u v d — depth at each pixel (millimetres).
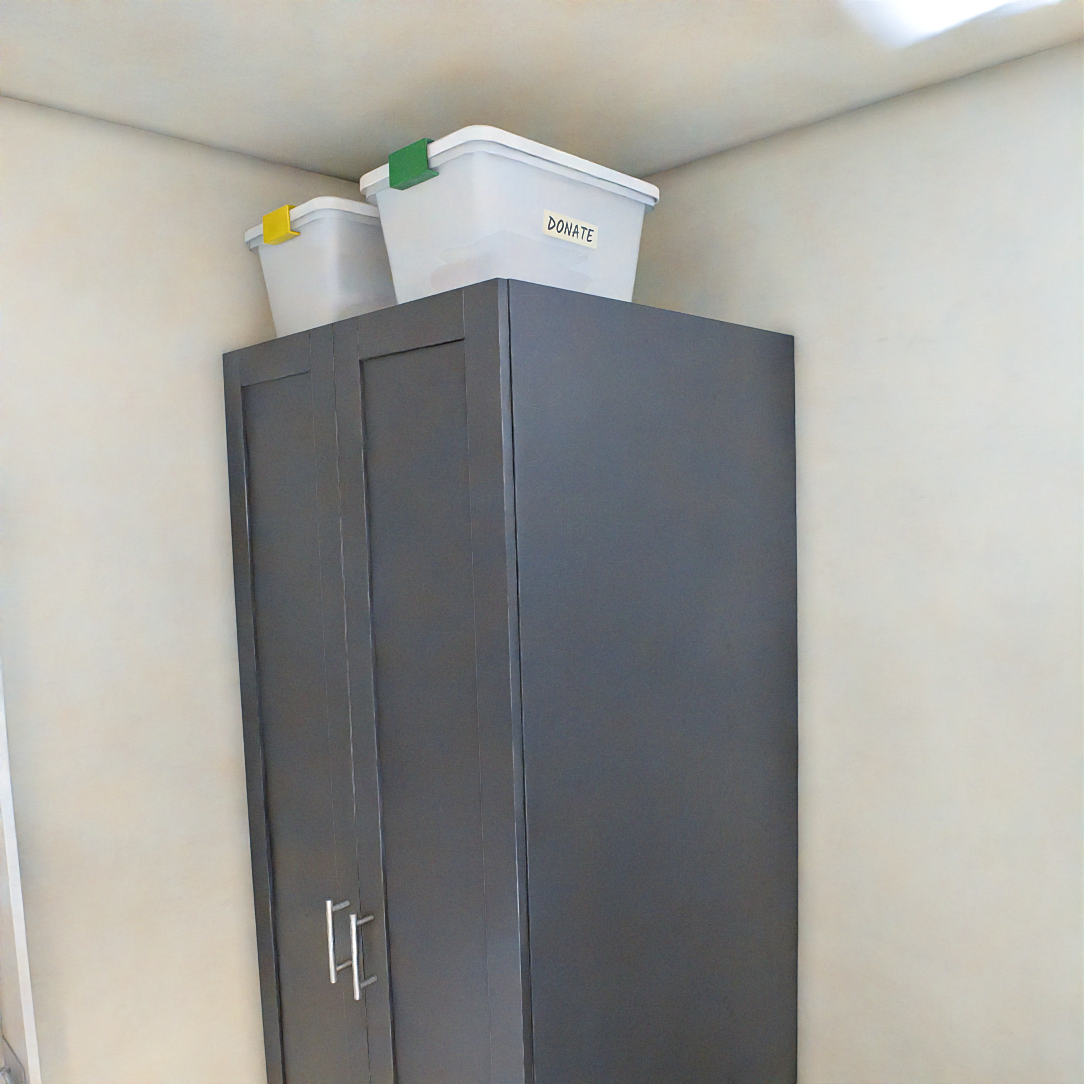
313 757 1570
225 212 1692
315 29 1247
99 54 1287
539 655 1210
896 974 1643
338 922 1553
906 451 1566
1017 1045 1493
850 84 1477
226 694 1723
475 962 1284
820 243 1651
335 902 1555
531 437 1187
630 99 1522
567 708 1255
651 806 1406
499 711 1194
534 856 1214
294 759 1620
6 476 1432
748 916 1638
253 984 1777
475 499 1198
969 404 1484
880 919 1660
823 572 1697
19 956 1316
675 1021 1476
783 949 1743
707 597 1505
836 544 1674
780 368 1664
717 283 1816
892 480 1588
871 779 1655
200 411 1669
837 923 1724
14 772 1451
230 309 1706
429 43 1302
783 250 1706
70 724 1514
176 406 1635
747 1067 1657
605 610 1309
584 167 1330
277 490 1591
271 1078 1780
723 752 1556
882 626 1620
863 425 1619
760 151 1724
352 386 1386
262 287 1753
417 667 1331
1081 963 1414
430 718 1317
